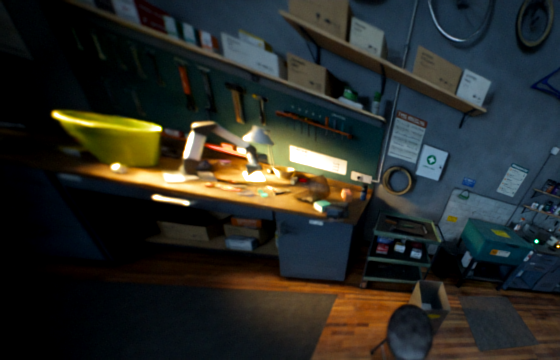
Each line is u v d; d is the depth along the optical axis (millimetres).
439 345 1359
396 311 1009
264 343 1034
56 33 1026
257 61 1096
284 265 1351
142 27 943
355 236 1562
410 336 895
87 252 1055
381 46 1118
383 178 1728
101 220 1036
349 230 1294
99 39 1063
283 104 1369
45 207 907
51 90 1146
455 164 1891
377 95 1329
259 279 1381
